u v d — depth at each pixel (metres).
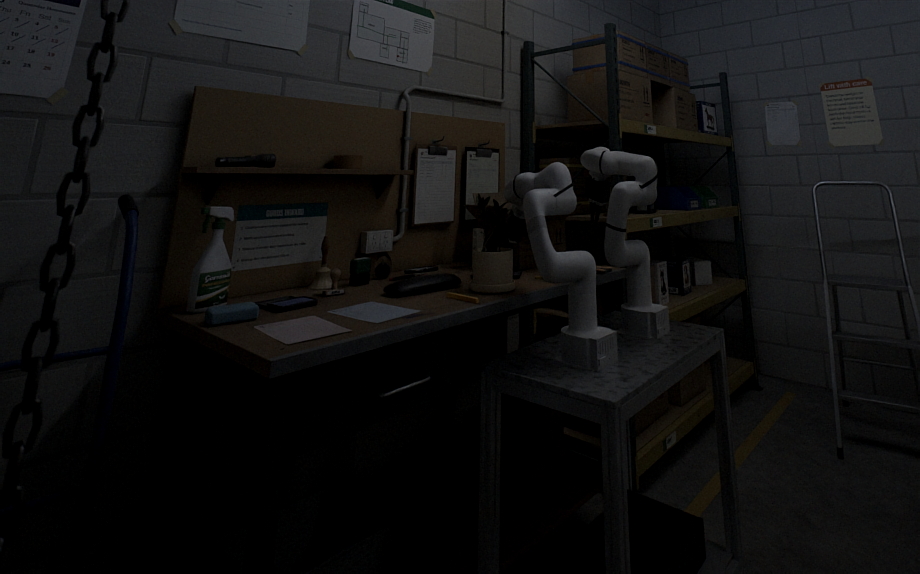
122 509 1.315
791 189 3.492
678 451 2.436
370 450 1.835
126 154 1.441
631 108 2.687
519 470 1.730
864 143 3.278
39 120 1.317
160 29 1.554
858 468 2.288
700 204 3.098
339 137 1.900
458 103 2.440
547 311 2.515
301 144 1.786
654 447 2.183
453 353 1.387
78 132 0.436
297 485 1.635
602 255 3.150
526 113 2.730
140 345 1.395
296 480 1.636
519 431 1.759
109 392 1.112
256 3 1.784
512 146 2.682
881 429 2.645
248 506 1.524
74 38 1.394
